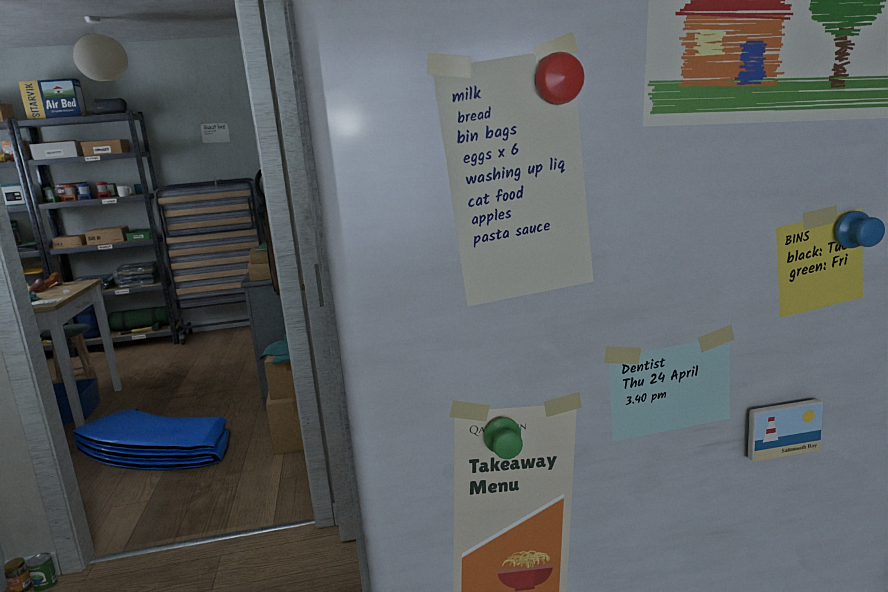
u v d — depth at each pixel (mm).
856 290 525
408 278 456
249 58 2048
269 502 2699
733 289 505
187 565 2334
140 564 2365
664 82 455
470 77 431
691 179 477
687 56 454
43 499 2266
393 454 487
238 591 2173
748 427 539
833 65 475
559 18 432
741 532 564
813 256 510
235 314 5419
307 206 2068
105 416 3453
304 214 2072
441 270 459
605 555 544
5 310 2097
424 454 491
